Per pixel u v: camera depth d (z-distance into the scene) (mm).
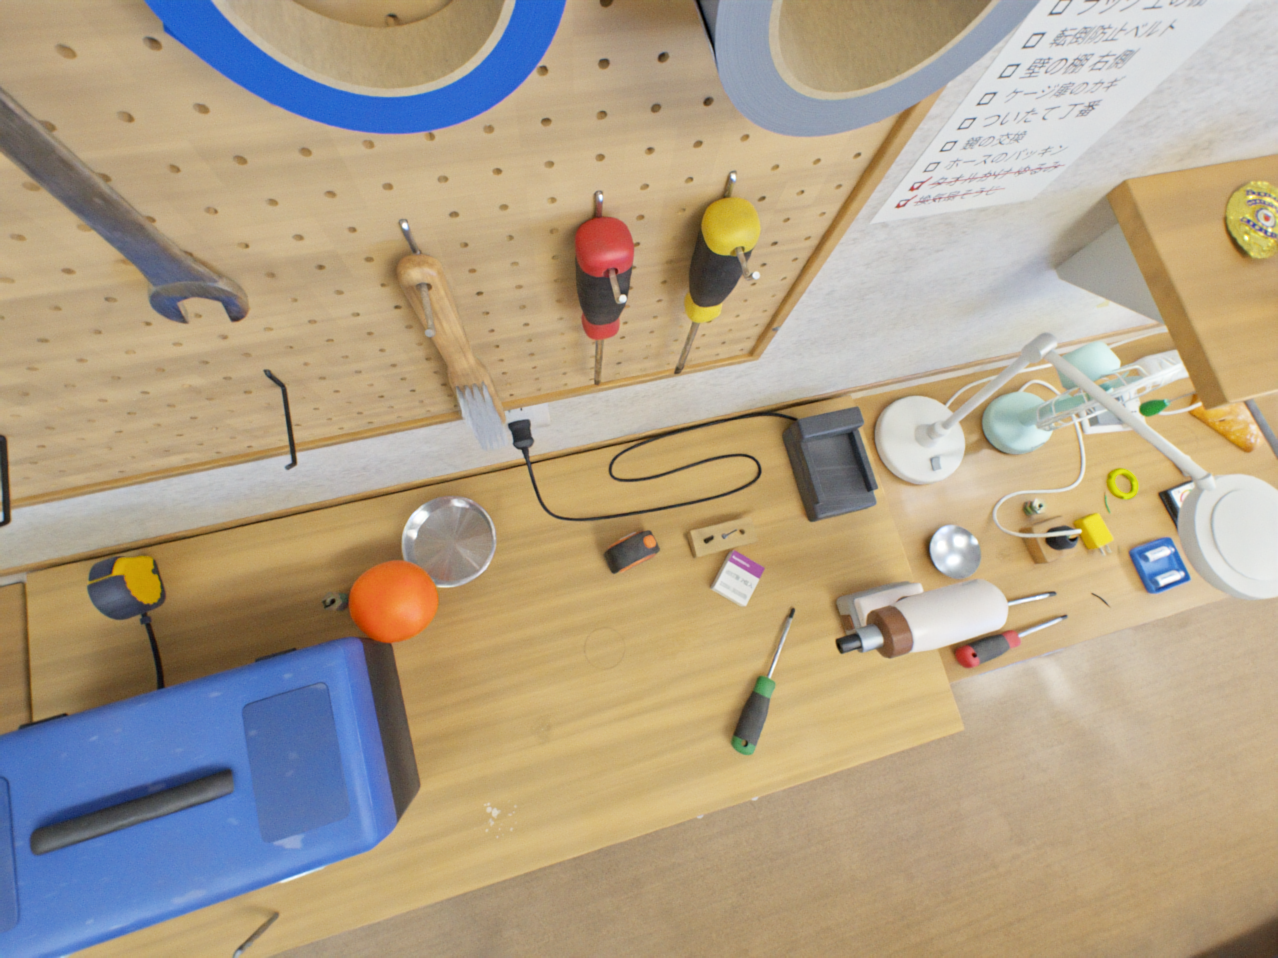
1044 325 842
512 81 198
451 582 773
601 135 272
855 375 846
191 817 546
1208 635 1811
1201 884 1644
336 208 275
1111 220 557
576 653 786
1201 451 1019
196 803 534
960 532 927
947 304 662
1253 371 456
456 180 277
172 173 236
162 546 760
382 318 370
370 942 1404
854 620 792
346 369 420
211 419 442
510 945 1434
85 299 290
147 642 734
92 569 679
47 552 706
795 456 848
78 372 345
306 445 523
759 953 1488
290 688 579
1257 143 484
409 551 772
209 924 678
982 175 425
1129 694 1742
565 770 754
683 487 853
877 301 603
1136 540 968
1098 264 592
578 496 833
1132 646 1776
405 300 358
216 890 536
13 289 273
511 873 722
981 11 191
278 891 692
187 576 756
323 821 555
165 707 563
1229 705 1768
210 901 535
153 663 730
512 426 652
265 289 317
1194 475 613
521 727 759
